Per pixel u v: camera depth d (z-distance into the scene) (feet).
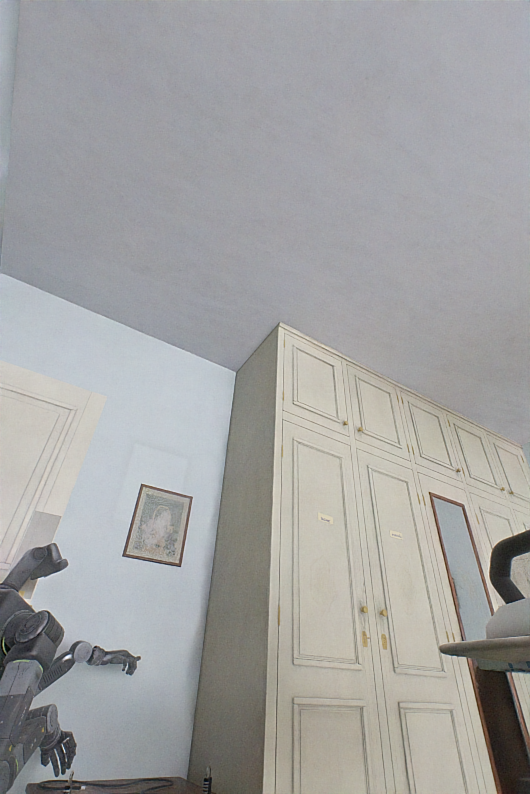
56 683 5.126
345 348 9.131
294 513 6.075
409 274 7.485
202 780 5.015
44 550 4.456
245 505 6.776
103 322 8.529
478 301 7.926
